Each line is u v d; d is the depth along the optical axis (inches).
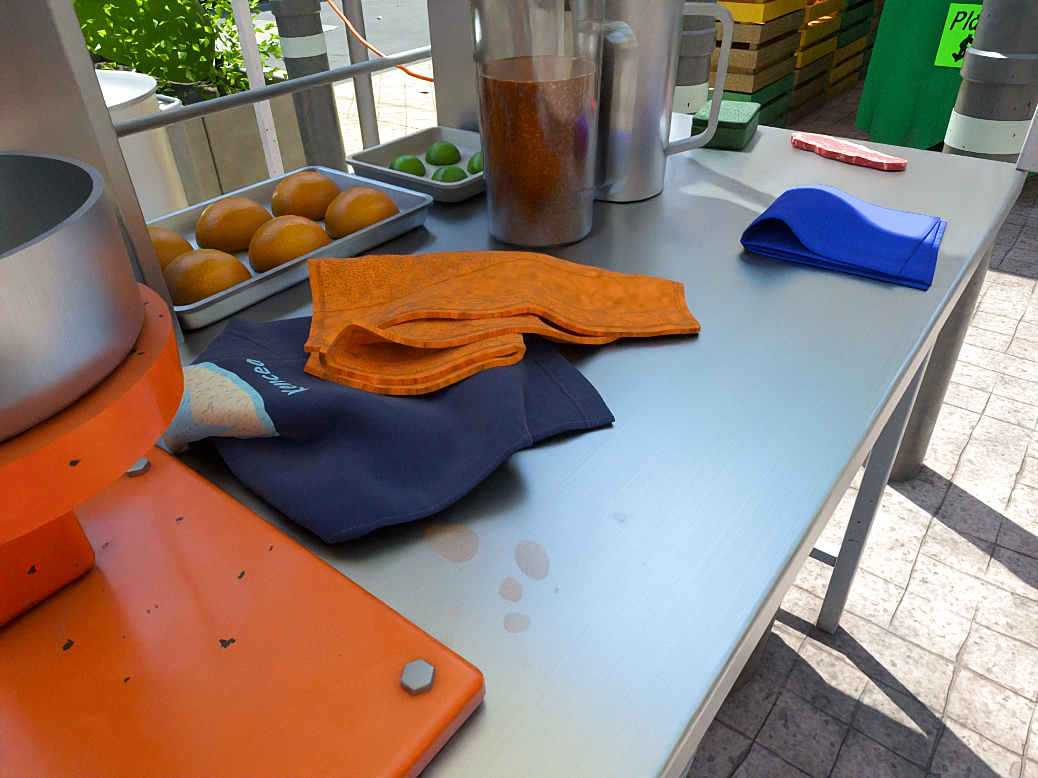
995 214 27.07
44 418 6.64
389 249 26.21
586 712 11.47
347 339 18.12
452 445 16.23
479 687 11.27
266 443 16.28
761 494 15.34
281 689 11.18
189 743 10.52
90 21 93.84
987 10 43.24
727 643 12.41
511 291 20.32
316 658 11.61
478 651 12.44
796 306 21.86
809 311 21.59
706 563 13.86
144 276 19.63
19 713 10.99
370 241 25.76
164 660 11.67
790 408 17.75
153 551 13.61
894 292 22.38
